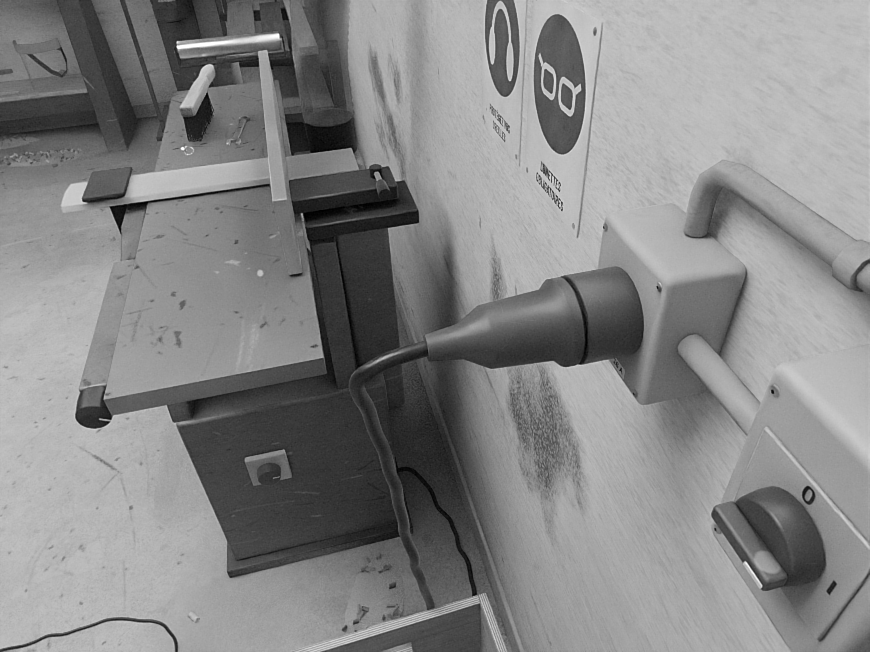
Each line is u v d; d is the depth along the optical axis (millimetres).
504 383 1022
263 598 1437
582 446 726
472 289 1121
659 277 385
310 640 1361
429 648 886
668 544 561
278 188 879
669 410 515
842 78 298
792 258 351
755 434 298
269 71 1282
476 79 867
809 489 265
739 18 357
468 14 849
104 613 1423
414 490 1651
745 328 402
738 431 429
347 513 1470
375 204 1118
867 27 281
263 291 906
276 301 887
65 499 1667
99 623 1401
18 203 2984
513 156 769
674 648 587
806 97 321
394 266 2229
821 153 318
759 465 296
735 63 366
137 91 3705
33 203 2978
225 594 1448
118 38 3519
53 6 3357
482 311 413
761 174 362
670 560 562
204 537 1564
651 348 411
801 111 326
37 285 2447
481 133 891
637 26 458
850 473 245
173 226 1060
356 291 1170
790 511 268
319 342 815
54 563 1523
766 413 287
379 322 1228
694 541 515
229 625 1392
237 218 1073
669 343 408
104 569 1507
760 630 446
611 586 718
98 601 1445
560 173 639
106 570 1504
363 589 1430
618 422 617
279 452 1278
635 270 411
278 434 1260
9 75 3497
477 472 1397
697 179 392
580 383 696
